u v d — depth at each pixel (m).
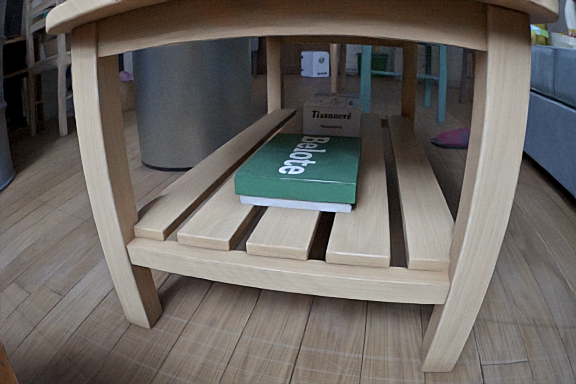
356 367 0.368
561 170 0.739
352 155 0.477
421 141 1.250
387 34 0.230
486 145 0.240
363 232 0.367
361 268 0.332
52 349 0.344
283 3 0.235
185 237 0.365
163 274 0.530
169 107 0.887
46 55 1.487
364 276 0.321
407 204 0.428
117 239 0.358
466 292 0.295
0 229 0.624
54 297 0.444
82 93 0.293
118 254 0.367
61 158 1.149
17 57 1.613
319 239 0.634
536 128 0.905
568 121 0.687
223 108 0.940
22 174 1.002
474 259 0.280
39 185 0.892
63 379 0.303
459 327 0.313
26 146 1.417
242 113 1.005
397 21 0.224
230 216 0.402
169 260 0.357
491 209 0.259
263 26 0.245
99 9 0.213
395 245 0.610
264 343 0.406
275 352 0.392
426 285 0.306
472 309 0.301
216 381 0.346
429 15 0.216
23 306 0.406
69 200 0.788
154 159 0.966
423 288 0.308
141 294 0.395
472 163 0.266
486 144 0.240
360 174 0.522
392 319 0.440
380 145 0.666
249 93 1.030
